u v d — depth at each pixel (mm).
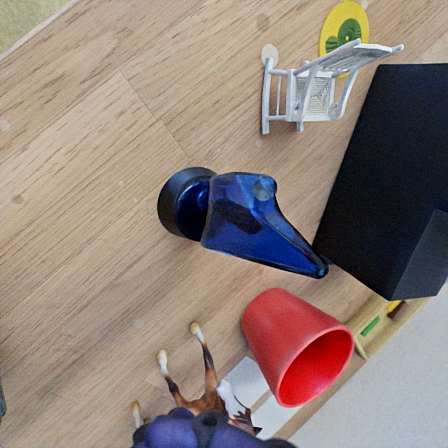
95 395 330
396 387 567
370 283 314
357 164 335
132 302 303
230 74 255
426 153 274
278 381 301
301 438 589
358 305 506
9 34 853
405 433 520
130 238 274
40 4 857
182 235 269
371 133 322
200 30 231
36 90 202
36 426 311
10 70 192
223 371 414
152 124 243
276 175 319
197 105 253
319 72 247
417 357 580
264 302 363
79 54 204
